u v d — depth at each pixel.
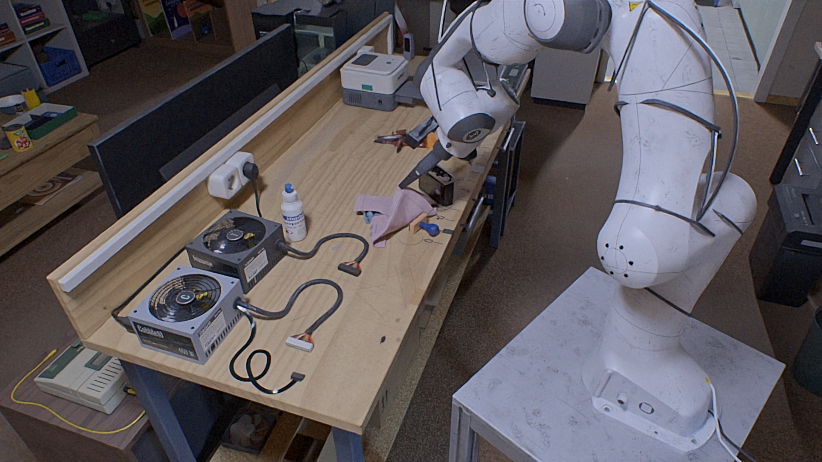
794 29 3.563
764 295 2.333
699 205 0.718
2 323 2.281
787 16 3.536
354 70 1.823
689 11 0.648
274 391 0.985
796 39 3.602
